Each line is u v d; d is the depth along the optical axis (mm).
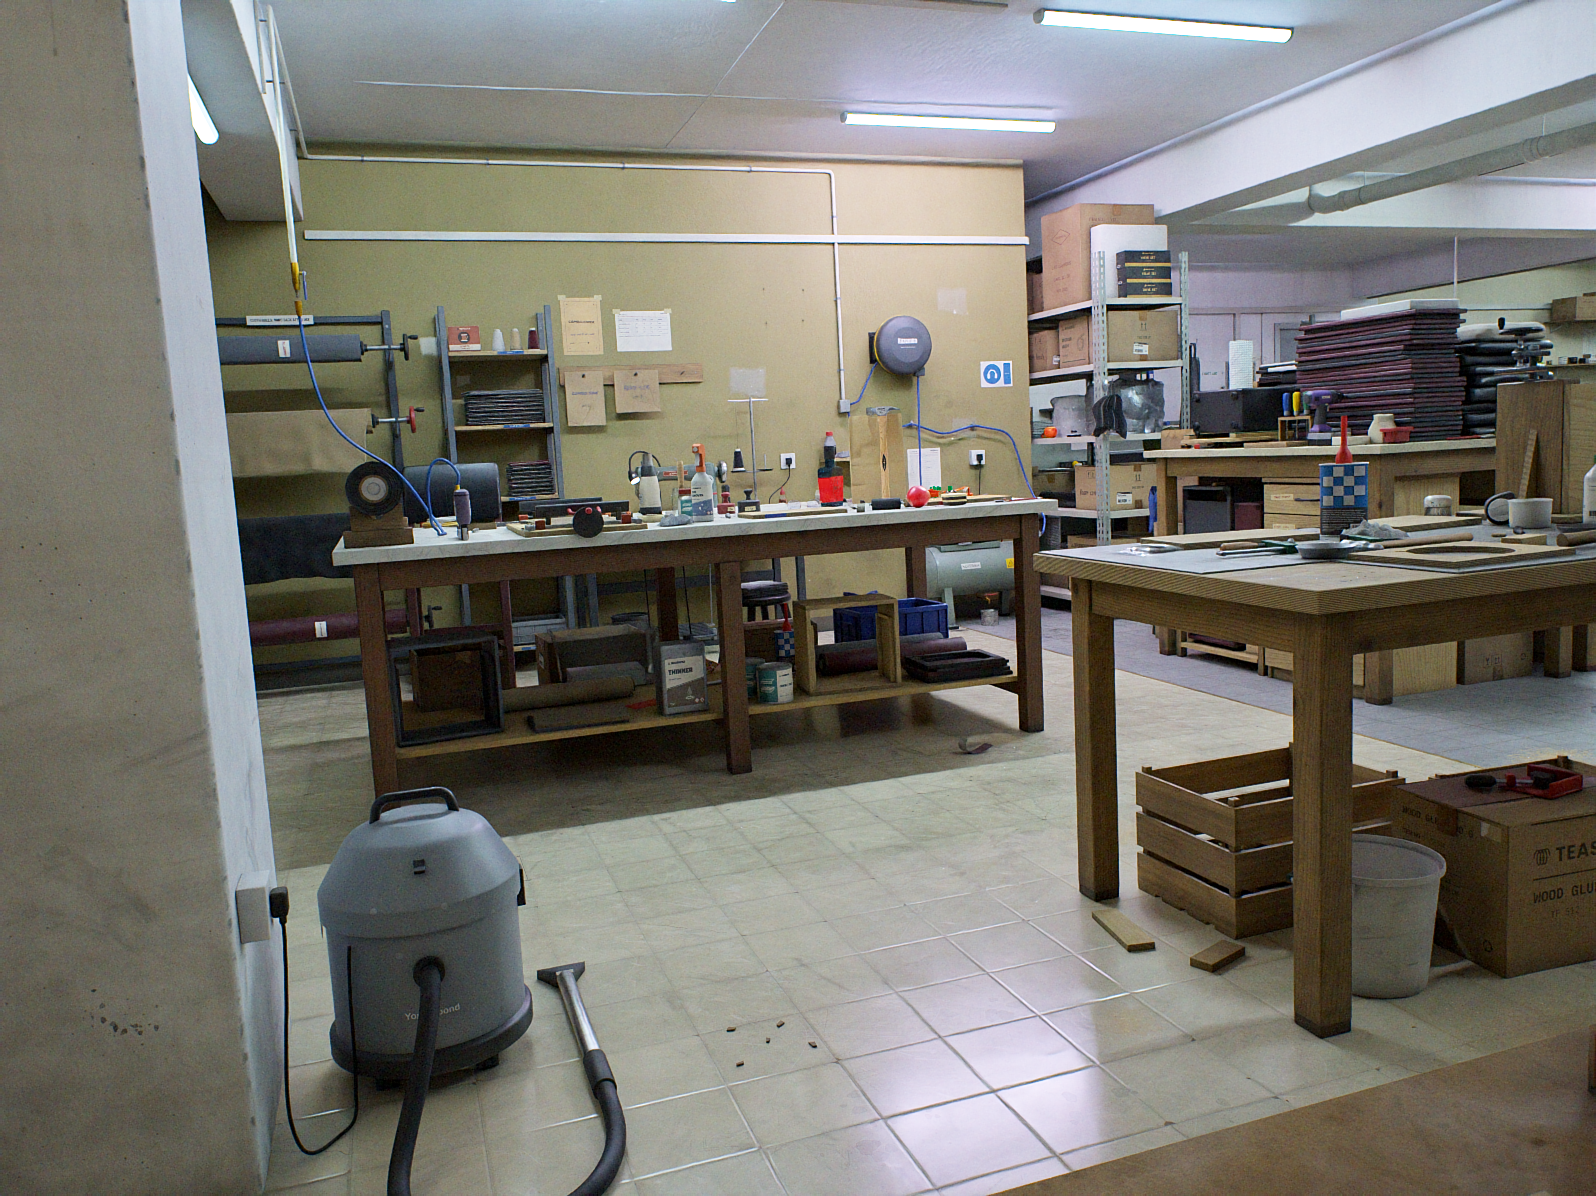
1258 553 2474
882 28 4760
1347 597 1937
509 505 6349
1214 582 2157
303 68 4875
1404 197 8139
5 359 1576
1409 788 2501
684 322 6563
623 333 6458
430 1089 2080
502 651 4391
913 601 5199
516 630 6140
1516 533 2577
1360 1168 368
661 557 3858
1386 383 4636
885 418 4557
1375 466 4407
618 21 4533
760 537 3962
